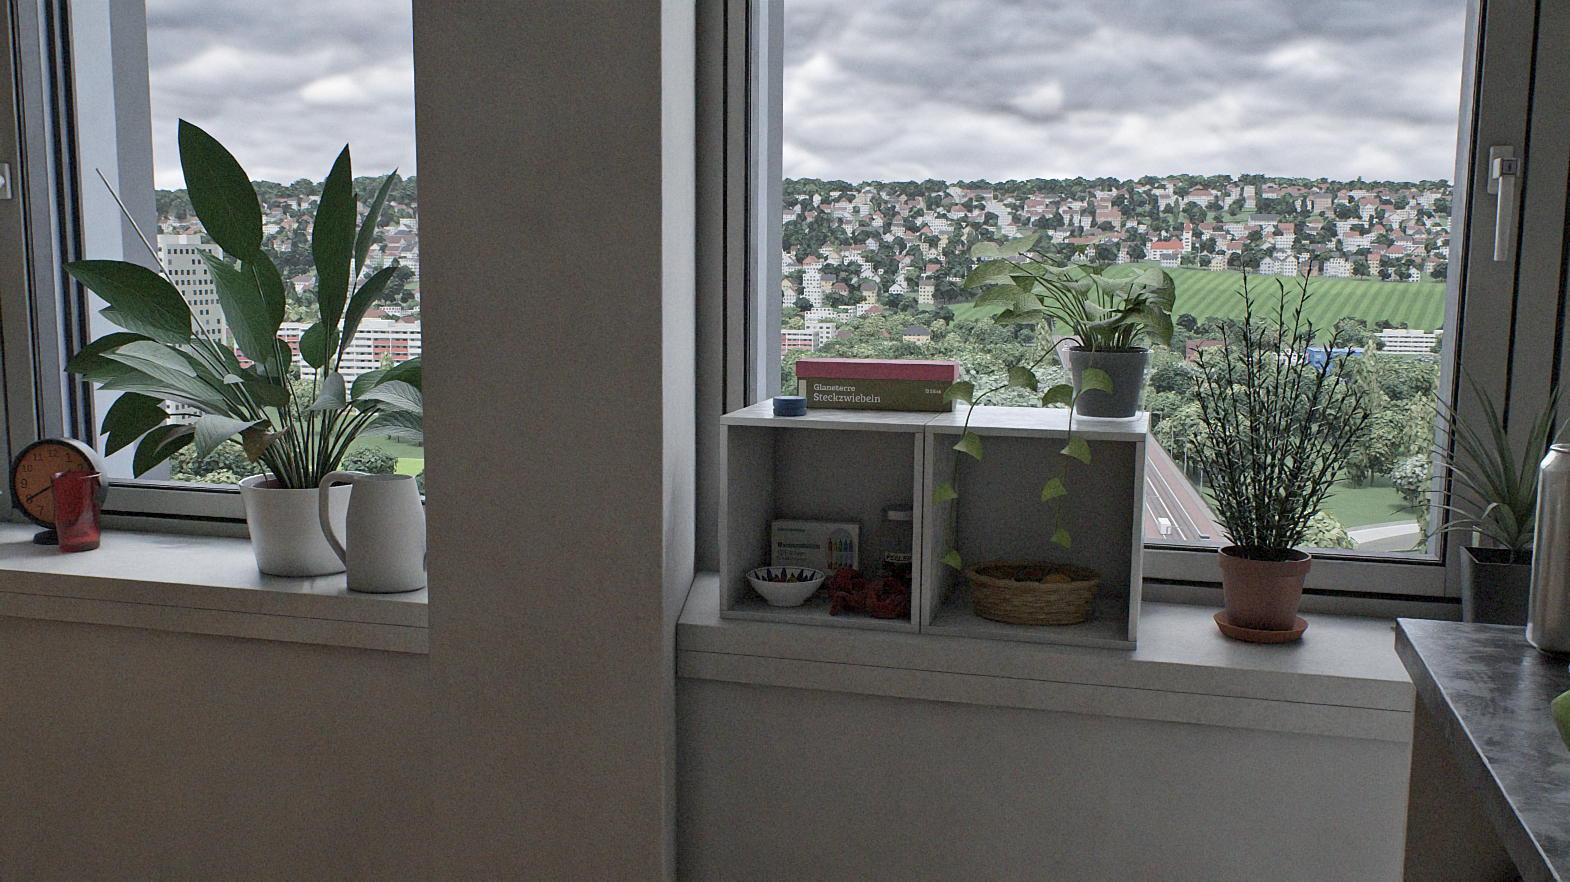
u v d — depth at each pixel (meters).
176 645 2.310
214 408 2.239
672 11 1.909
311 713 2.257
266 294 2.434
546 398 1.892
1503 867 1.238
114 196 2.487
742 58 2.260
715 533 2.376
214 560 2.436
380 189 2.304
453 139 1.879
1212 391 2.030
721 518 2.055
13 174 2.659
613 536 1.891
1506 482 1.828
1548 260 1.989
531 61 1.835
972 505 2.219
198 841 2.349
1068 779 1.942
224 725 2.305
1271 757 1.866
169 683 2.323
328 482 2.229
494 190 1.873
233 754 2.308
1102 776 1.929
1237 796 1.884
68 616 2.336
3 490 2.760
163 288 2.323
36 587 2.345
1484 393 1.907
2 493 2.761
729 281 2.313
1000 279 1.912
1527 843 0.792
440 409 1.936
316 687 2.248
